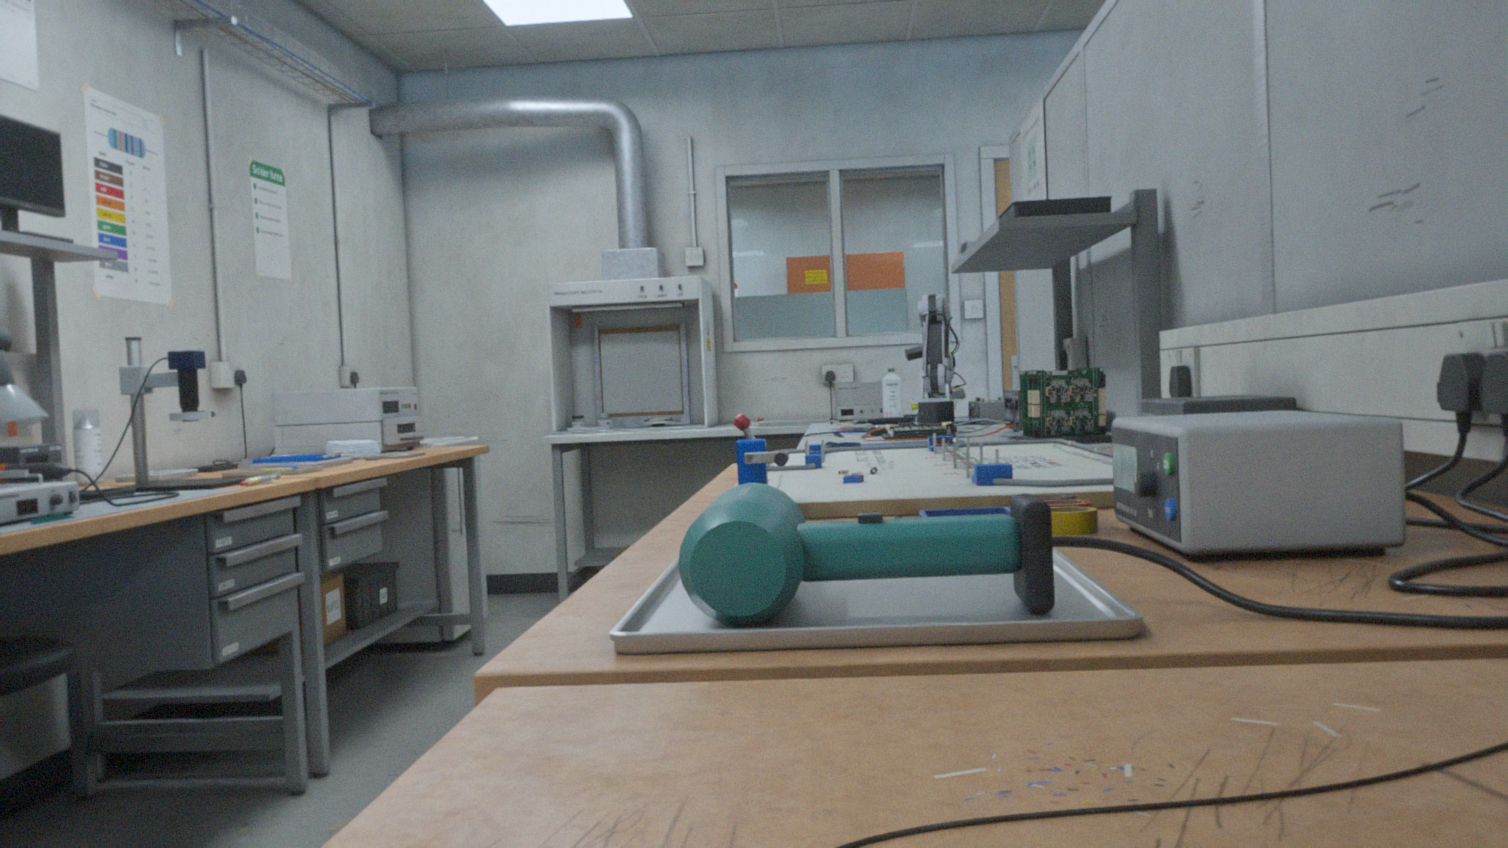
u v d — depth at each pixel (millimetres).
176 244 4064
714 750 478
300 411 4430
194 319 4158
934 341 3521
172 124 4071
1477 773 413
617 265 5884
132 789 3324
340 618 4179
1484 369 1008
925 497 1260
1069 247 2594
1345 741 454
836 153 6125
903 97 6094
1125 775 426
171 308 4017
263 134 4728
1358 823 374
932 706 528
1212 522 868
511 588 6309
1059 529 1057
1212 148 1963
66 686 3394
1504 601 695
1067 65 3071
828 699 547
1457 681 530
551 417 6266
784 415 6189
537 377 6263
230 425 4374
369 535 3679
